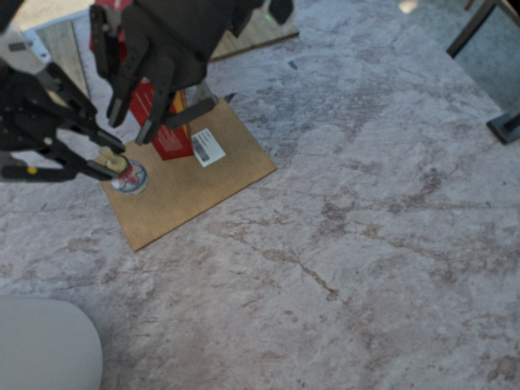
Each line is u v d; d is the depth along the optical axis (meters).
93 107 0.256
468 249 0.379
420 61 0.518
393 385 0.317
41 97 0.208
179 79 0.214
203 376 0.320
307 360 0.327
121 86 0.221
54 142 0.220
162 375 0.320
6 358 0.190
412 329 0.340
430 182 0.418
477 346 0.332
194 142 0.439
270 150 0.439
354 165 0.429
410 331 0.339
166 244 0.380
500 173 0.426
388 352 0.330
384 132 0.453
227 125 0.452
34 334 0.233
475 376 0.319
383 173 0.424
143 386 0.316
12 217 0.395
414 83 0.496
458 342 0.334
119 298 0.353
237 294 0.355
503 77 1.672
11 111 0.195
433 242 0.382
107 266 0.368
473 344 0.333
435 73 0.507
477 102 0.481
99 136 0.263
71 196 0.407
